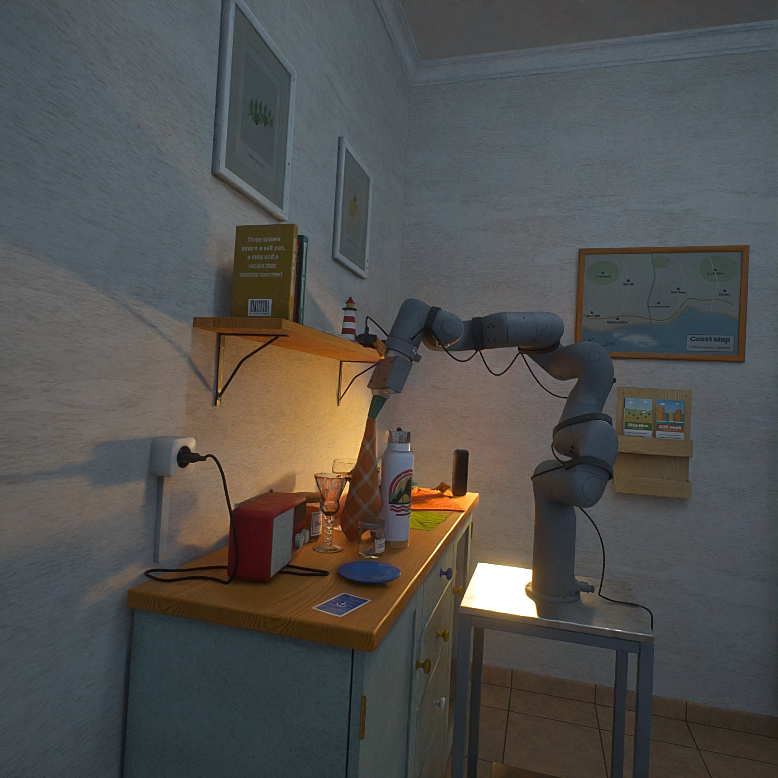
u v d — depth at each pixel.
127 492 0.906
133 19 0.871
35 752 0.760
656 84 2.229
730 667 2.085
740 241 2.128
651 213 2.217
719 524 2.112
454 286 2.422
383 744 0.954
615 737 1.377
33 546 0.742
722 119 2.160
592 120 2.291
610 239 2.255
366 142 1.968
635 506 2.194
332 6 1.622
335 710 0.811
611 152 2.266
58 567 0.782
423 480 2.428
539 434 2.303
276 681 0.837
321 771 0.813
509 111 2.385
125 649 0.919
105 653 0.876
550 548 1.255
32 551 0.741
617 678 1.381
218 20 1.087
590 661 2.218
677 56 2.202
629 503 2.200
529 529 2.300
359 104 1.880
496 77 2.395
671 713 2.125
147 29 0.902
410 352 1.222
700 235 2.166
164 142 0.953
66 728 0.809
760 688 2.057
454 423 2.400
